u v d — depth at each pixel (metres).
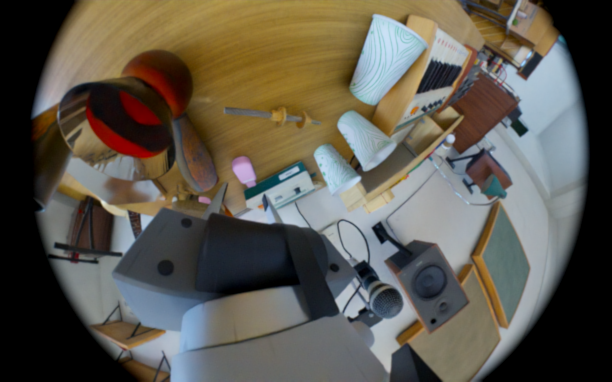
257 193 0.284
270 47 0.106
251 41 0.093
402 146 0.753
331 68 0.156
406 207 0.555
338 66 0.158
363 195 0.354
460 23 0.126
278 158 0.267
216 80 0.105
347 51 0.142
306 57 0.131
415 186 0.606
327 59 0.143
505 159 0.576
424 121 0.546
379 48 0.109
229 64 0.100
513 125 0.631
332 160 0.277
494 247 0.256
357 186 0.370
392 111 0.235
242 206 0.375
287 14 0.085
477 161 0.429
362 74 0.146
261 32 0.090
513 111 0.528
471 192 0.514
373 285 0.149
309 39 0.114
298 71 0.142
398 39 0.089
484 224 0.387
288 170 0.300
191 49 0.070
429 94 0.223
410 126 0.540
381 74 0.130
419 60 0.136
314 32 0.109
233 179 0.249
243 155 0.211
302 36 0.109
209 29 0.066
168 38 0.051
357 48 0.143
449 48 0.136
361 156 0.215
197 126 0.130
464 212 0.468
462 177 0.584
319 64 0.145
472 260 0.311
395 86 0.201
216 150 0.174
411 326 0.228
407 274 0.242
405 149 0.740
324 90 0.183
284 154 0.266
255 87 0.134
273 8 0.076
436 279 0.201
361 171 0.685
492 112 0.344
